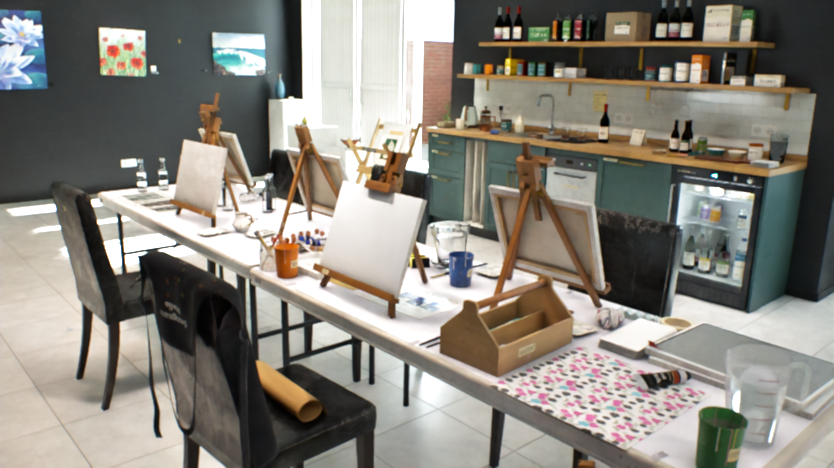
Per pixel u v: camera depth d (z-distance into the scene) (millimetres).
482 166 5901
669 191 4575
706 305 4426
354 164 7412
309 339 3508
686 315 4241
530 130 6114
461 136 5984
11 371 3290
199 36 8070
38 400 3018
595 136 5614
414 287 2351
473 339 1726
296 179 2953
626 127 5403
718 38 4523
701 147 4724
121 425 2833
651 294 2415
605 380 1680
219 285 1630
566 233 2139
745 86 4387
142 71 7697
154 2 7647
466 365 1754
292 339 3763
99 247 2794
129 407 2983
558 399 1580
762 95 4582
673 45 4714
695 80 4656
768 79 4311
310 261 2621
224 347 1654
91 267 2821
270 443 1788
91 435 2750
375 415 2079
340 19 8043
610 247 2548
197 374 1839
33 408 2947
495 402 1649
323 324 3987
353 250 2214
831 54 4226
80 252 2878
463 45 6602
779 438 1423
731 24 4449
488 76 6039
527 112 6129
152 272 1841
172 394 3111
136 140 7826
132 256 5264
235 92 8517
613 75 5427
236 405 1700
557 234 2202
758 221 4177
